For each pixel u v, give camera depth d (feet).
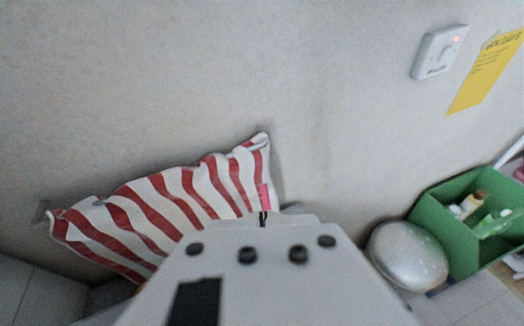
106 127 1.016
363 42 1.216
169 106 1.058
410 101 1.719
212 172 1.122
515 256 3.828
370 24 1.160
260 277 0.178
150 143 1.149
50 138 0.961
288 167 1.706
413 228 3.088
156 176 1.085
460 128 2.342
